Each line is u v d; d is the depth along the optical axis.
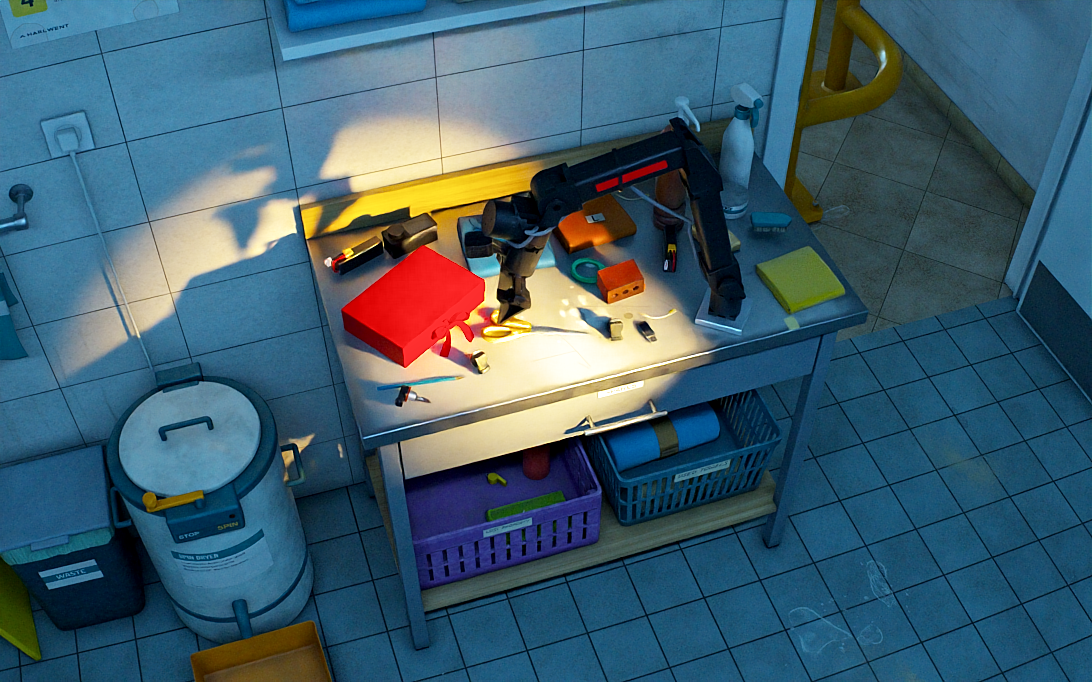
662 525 2.788
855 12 3.947
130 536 2.931
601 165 1.934
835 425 3.222
